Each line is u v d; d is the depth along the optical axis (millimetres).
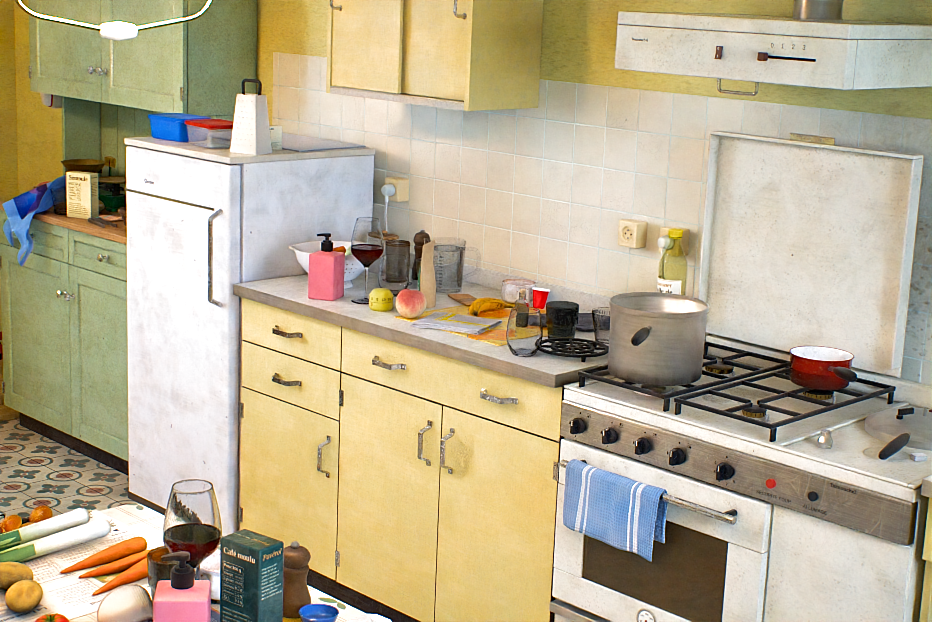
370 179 4719
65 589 2510
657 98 3956
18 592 2387
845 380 3436
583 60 4119
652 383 3397
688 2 3848
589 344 3732
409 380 3911
